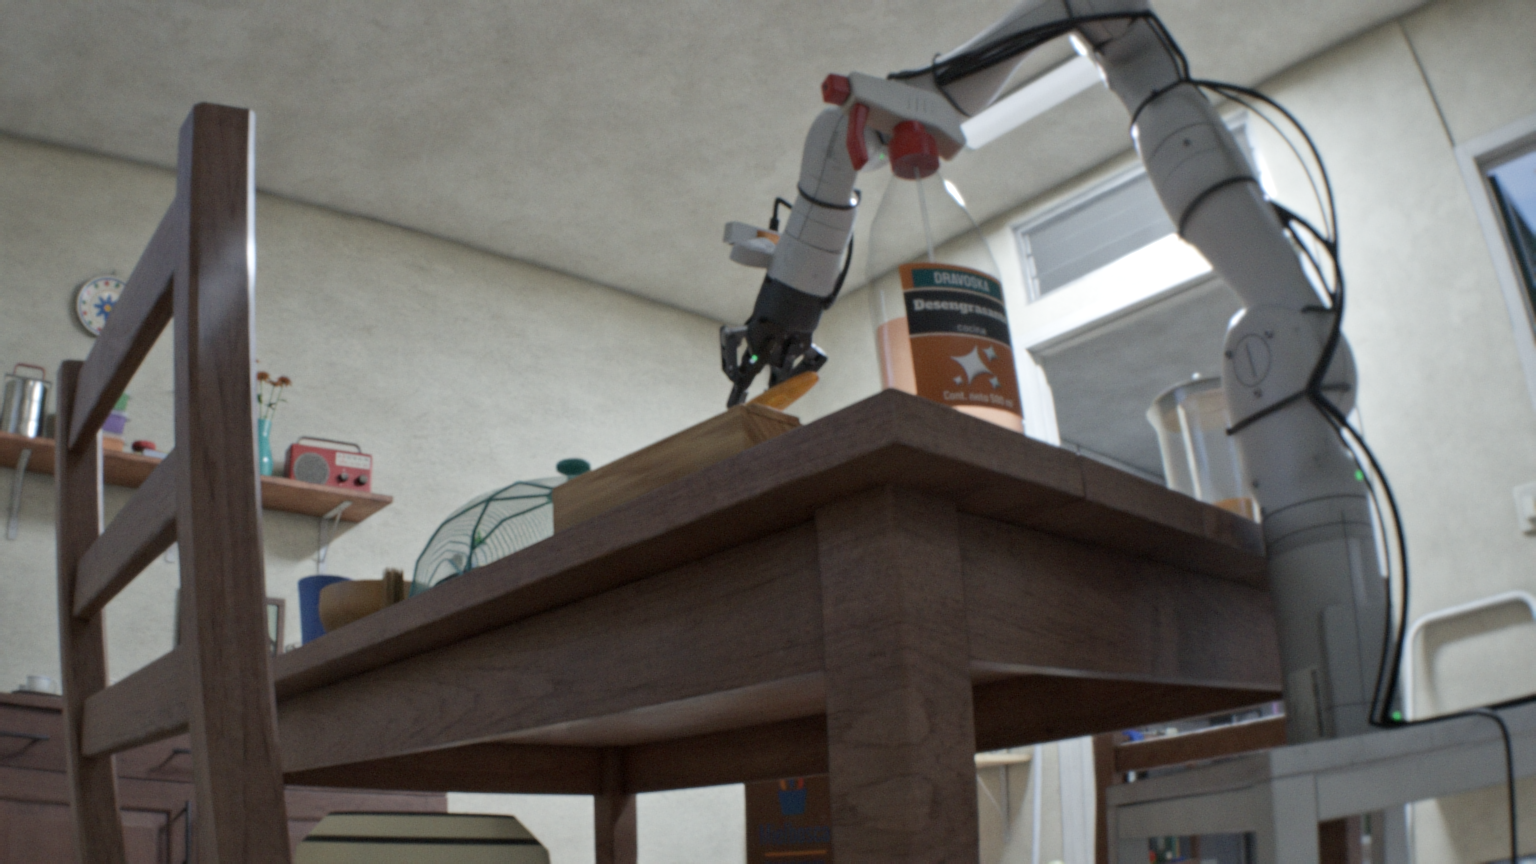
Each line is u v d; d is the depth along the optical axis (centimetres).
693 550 69.7
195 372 50.0
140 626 304.4
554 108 322.1
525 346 403.6
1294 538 68.4
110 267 322.2
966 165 346.9
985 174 351.4
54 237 313.3
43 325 306.2
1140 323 454.7
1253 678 82.5
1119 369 503.6
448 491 372.0
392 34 285.7
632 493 72.5
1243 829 55.6
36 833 235.5
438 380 379.9
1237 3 253.3
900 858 53.0
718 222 386.8
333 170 348.8
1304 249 77.3
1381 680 59.6
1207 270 301.7
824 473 55.9
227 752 46.7
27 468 292.7
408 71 302.1
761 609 66.1
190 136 53.0
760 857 186.7
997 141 332.4
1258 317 72.2
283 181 352.9
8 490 290.6
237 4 267.9
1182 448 611.2
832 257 117.3
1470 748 49.1
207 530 48.6
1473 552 221.7
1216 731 135.8
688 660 71.1
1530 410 209.5
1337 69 261.5
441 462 373.1
